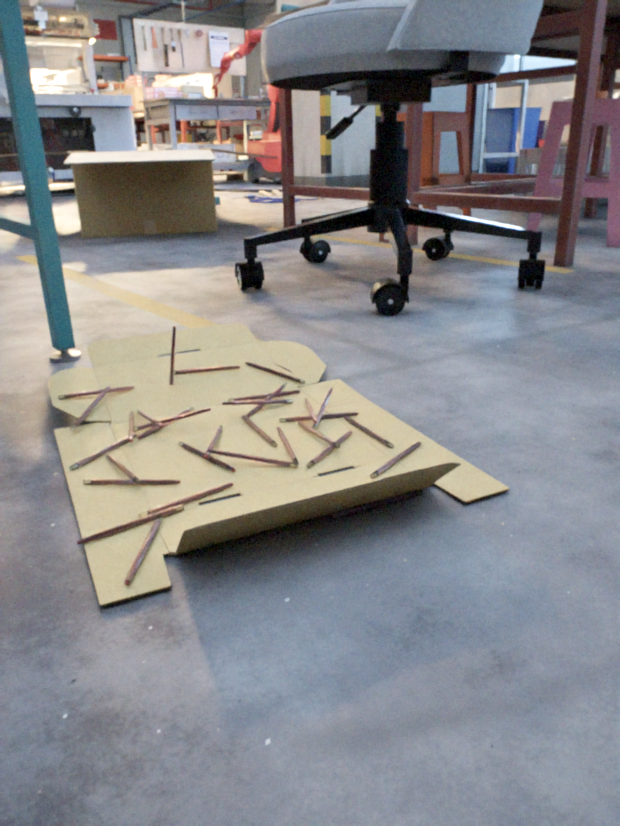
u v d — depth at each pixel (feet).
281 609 1.674
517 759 1.253
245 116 20.243
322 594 1.726
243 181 22.020
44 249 3.441
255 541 1.964
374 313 4.556
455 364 3.476
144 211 8.890
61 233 9.386
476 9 3.978
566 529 1.986
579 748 1.272
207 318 4.533
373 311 4.611
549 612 1.640
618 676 1.440
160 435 2.682
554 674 1.450
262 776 1.232
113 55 36.138
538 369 3.370
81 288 5.619
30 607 1.704
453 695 1.401
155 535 1.983
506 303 4.744
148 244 8.099
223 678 1.461
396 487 2.053
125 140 18.223
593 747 1.274
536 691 1.406
